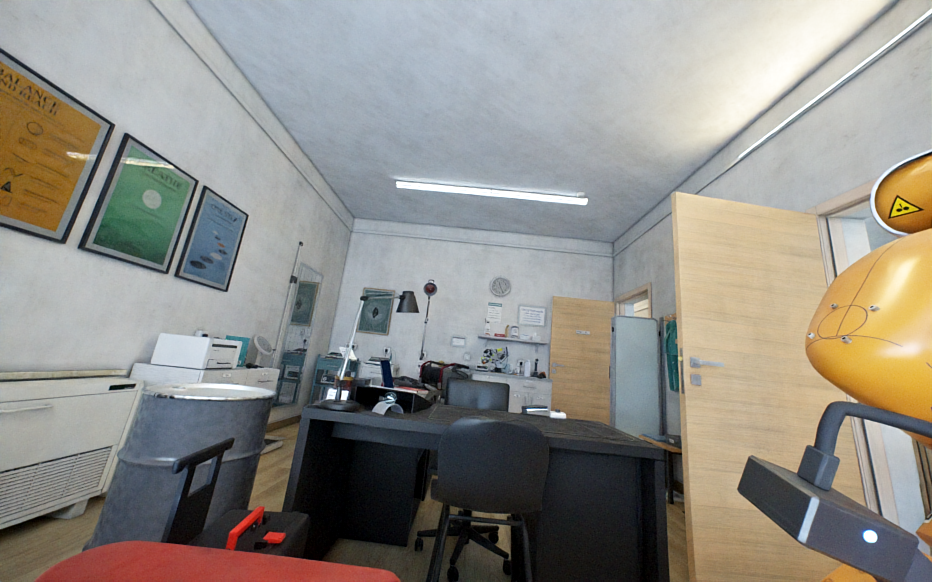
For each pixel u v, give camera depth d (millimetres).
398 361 5060
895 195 359
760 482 181
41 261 1680
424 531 1765
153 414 1224
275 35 2453
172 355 2176
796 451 1760
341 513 1769
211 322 2765
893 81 1851
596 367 4843
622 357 3702
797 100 2393
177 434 1212
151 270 2216
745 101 2568
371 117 3199
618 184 3838
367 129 3378
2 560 1386
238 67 2780
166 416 1219
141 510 1150
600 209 4453
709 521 1631
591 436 1350
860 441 1831
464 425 1181
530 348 5077
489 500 1167
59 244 1740
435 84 2733
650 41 2195
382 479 1837
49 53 1644
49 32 1639
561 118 2946
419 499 2234
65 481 1674
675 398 3410
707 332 1856
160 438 1202
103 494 1975
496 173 3906
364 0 2140
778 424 1783
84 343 1890
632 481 1319
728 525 1637
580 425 1631
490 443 1170
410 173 4106
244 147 2938
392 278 5370
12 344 1612
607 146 3232
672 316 3580
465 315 5212
